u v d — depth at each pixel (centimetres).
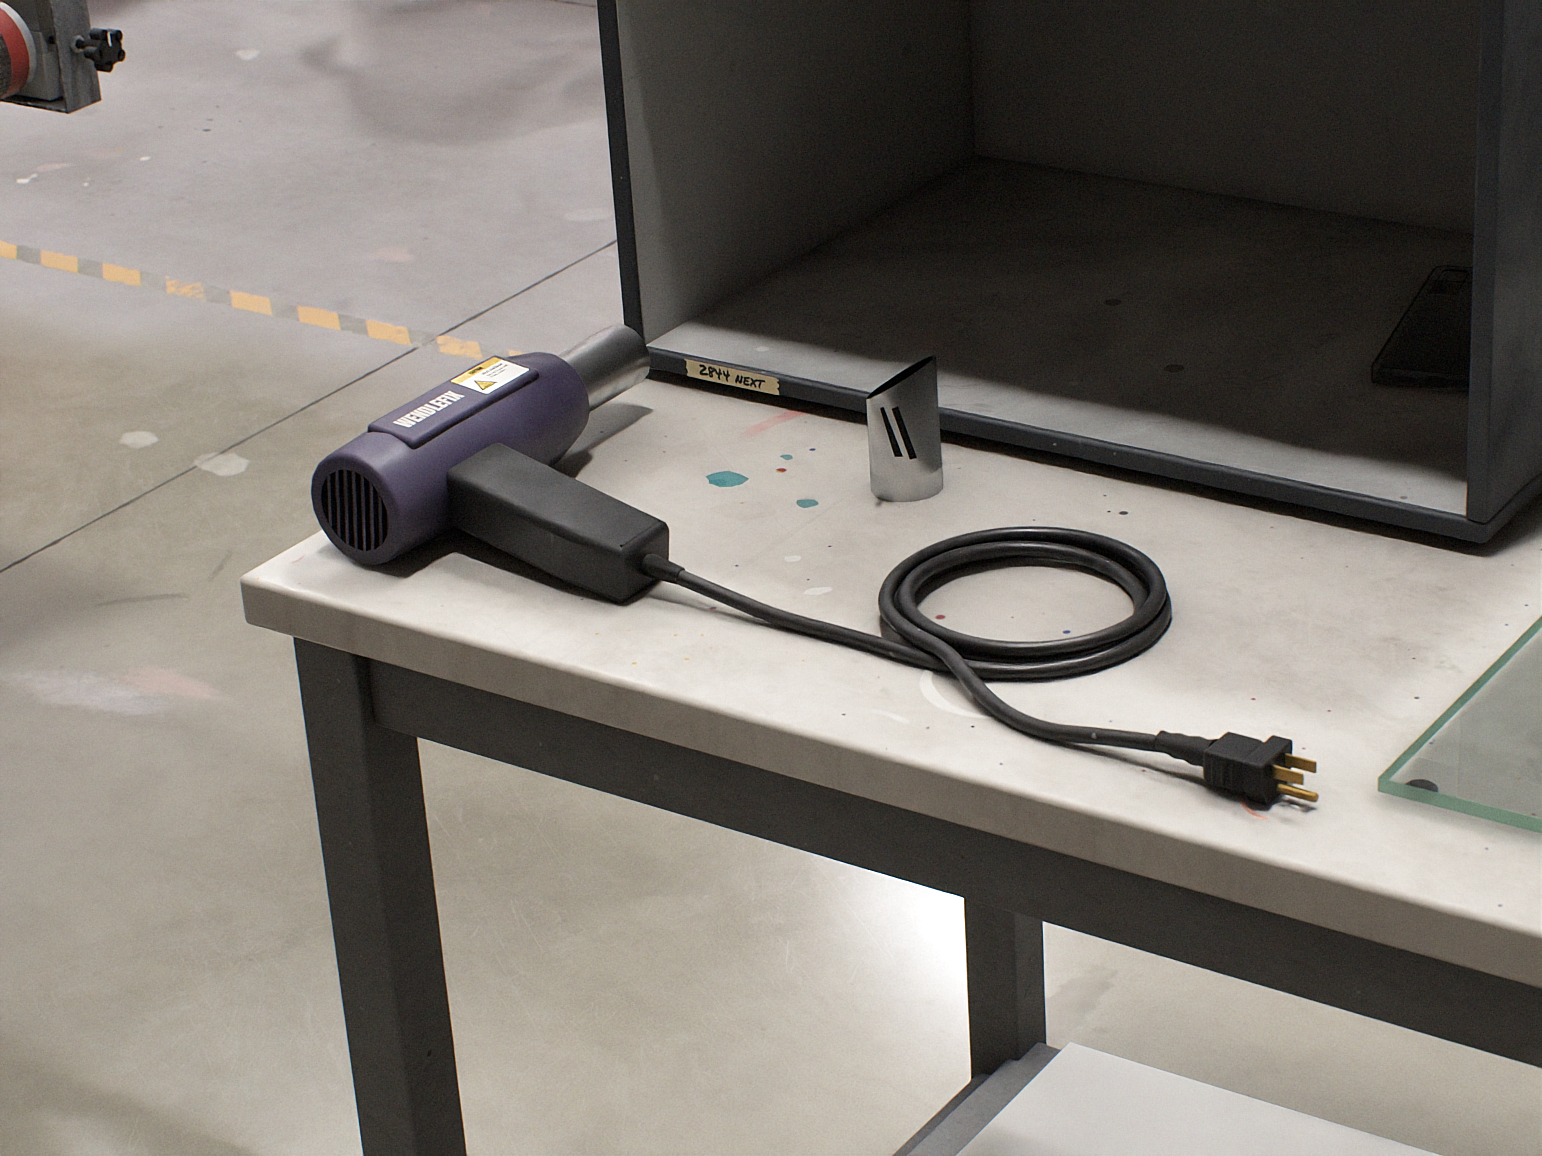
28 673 380.4
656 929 324.3
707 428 202.7
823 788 173.3
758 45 212.8
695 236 211.4
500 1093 301.4
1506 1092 292.4
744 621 179.7
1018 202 228.0
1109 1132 249.4
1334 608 176.9
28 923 332.3
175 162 536.0
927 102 230.6
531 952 322.0
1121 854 160.1
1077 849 161.5
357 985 199.5
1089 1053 258.6
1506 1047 155.3
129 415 445.2
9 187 530.1
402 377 451.1
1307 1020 303.9
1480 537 180.5
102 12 613.7
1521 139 173.3
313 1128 298.4
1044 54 230.7
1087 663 171.8
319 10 606.4
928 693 171.3
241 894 334.7
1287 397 196.3
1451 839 155.6
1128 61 227.1
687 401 206.6
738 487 194.9
